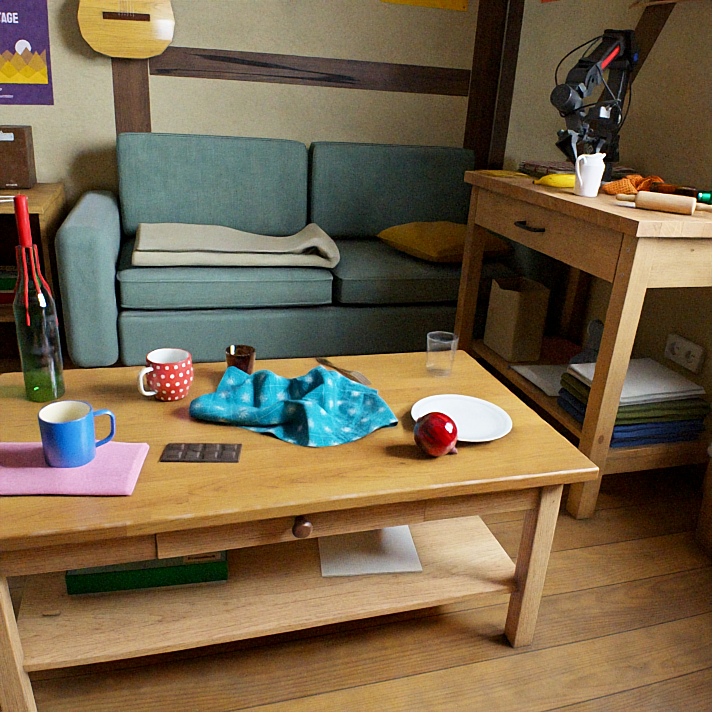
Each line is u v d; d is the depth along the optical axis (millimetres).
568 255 1778
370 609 1242
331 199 2815
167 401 1323
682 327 2107
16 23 2508
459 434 1250
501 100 3140
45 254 2341
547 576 1588
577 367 1919
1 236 2788
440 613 1450
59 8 2534
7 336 2802
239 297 2327
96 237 2099
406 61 2994
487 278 2585
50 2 2516
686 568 1647
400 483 1093
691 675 1323
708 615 1491
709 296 1992
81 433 1036
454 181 2942
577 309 2580
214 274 2292
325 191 2799
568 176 1978
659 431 1808
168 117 2805
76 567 1015
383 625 1407
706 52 1930
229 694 1223
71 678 1227
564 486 1969
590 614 1477
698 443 1852
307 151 2899
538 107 2839
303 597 1260
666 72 2100
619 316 1590
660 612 1495
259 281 2322
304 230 2689
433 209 2969
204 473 1086
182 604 1225
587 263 1700
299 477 1091
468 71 3090
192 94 2797
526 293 2246
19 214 1169
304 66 2879
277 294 2362
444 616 1443
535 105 2861
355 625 1402
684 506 1910
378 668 1301
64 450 1030
